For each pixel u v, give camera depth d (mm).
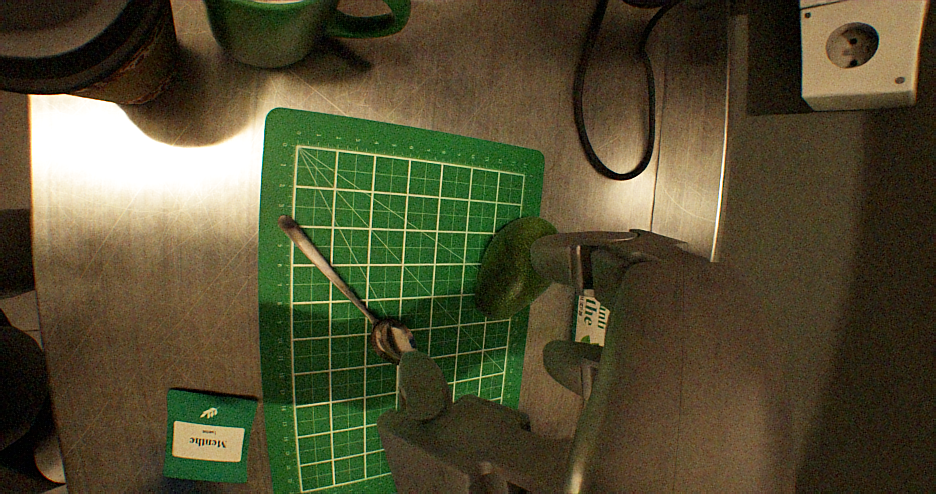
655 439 52
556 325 361
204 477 209
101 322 172
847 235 260
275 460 235
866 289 246
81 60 83
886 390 226
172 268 193
